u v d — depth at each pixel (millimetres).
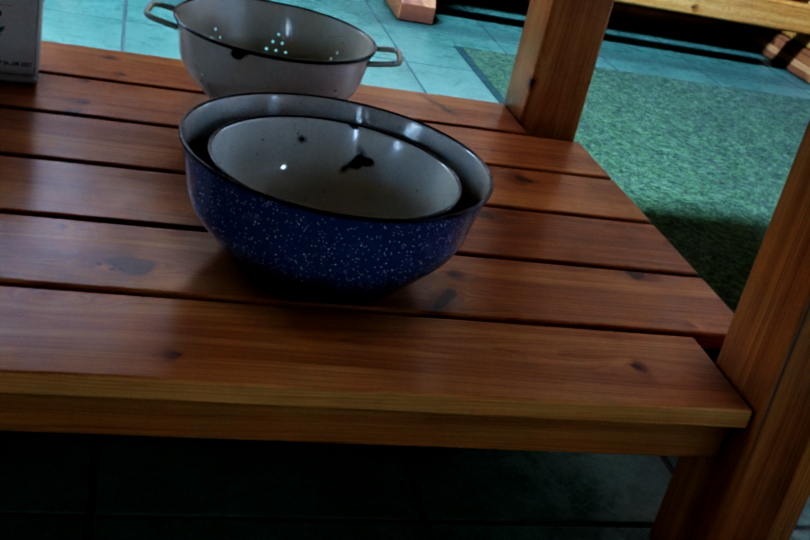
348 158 1079
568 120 1547
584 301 1060
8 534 918
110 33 2206
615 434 945
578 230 1221
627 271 1148
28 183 1033
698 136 2424
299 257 868
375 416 879
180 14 1265
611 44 3098
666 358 990
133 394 794
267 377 825
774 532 1005
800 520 1184
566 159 1433
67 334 820
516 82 1562
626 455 1226
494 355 928
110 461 1029
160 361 814
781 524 1002
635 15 3493
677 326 1055
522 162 1385
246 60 1166
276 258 875
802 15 3134
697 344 1029
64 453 1026
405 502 1068
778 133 2593
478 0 3250
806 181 899
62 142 1136
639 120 2438
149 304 883
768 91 2990
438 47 2659
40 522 939
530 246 1152
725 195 2098
